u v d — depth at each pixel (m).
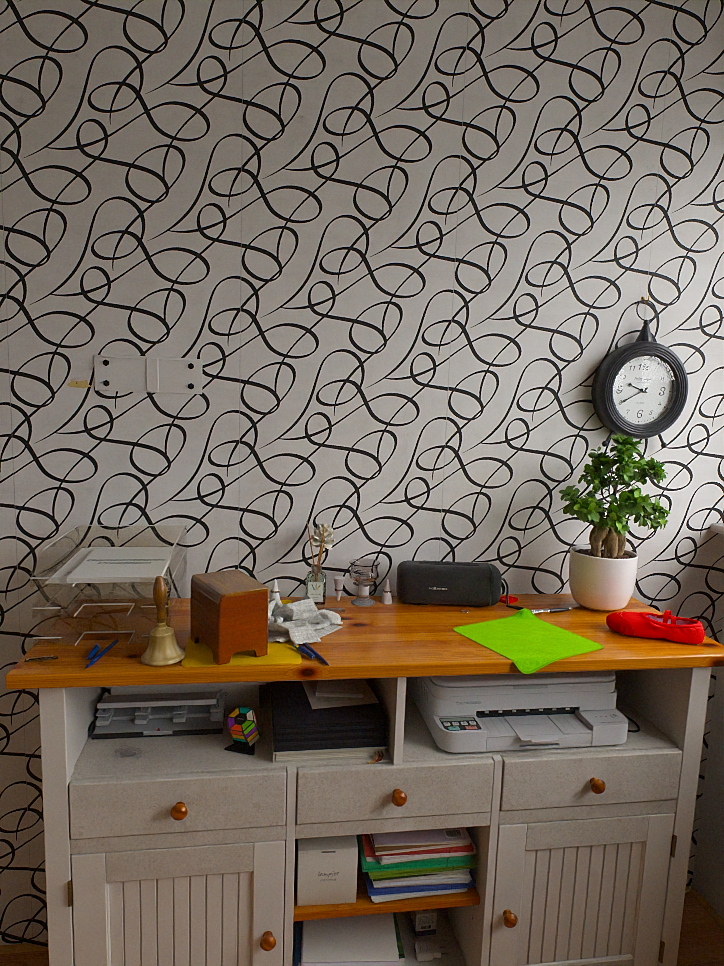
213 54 1.462
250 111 1.491
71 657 1.217
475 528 1.722
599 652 1.333
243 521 1.626
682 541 1.820
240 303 1.549
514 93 1.574
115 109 1.449
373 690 1.449
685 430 1.772
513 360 1.671
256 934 1.301
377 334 1.609
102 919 1.247
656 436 1.762
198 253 1.519
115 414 1.543
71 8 1.408
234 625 1.202
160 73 1.452
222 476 1.602
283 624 1.346
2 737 1.614
